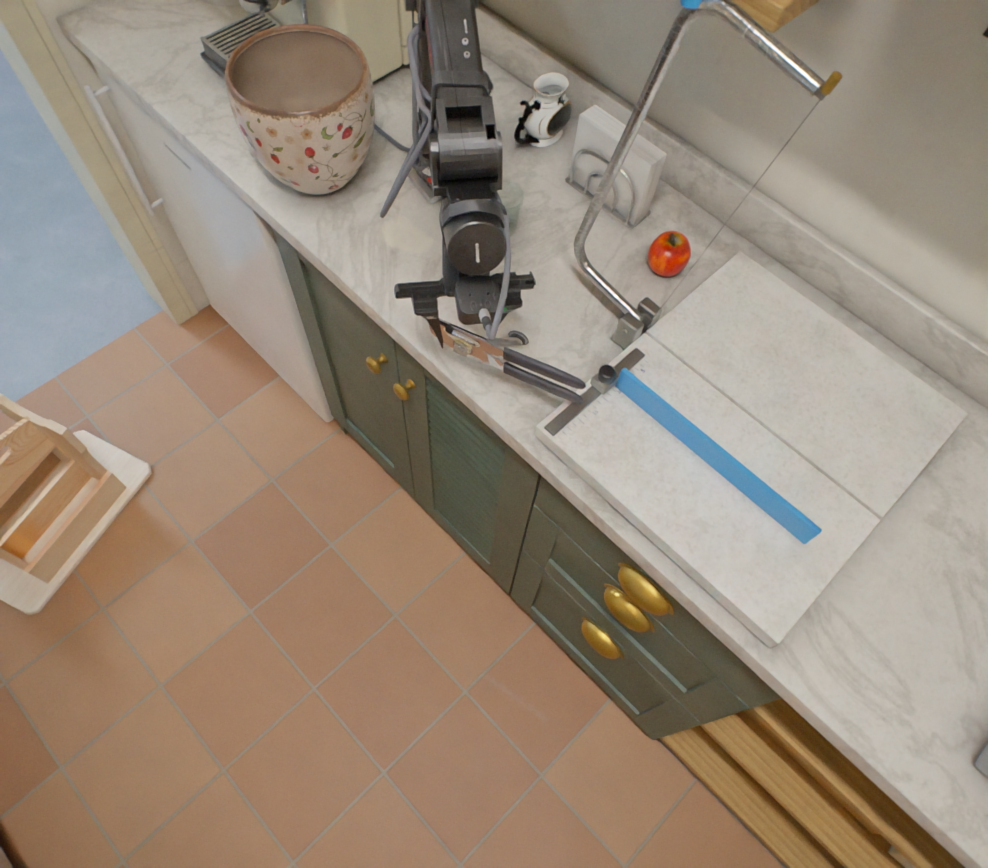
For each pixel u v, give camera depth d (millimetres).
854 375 1024
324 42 1091
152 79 1293
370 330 1220
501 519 1349
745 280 1095
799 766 1292
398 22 1240
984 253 932
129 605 1751
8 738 1607
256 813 1561
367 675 1701
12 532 1705
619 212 1183
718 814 1599
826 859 1463
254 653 1713
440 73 734
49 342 2083
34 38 1355
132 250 1865
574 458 944
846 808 1260
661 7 1051
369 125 1075
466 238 733
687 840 1573
